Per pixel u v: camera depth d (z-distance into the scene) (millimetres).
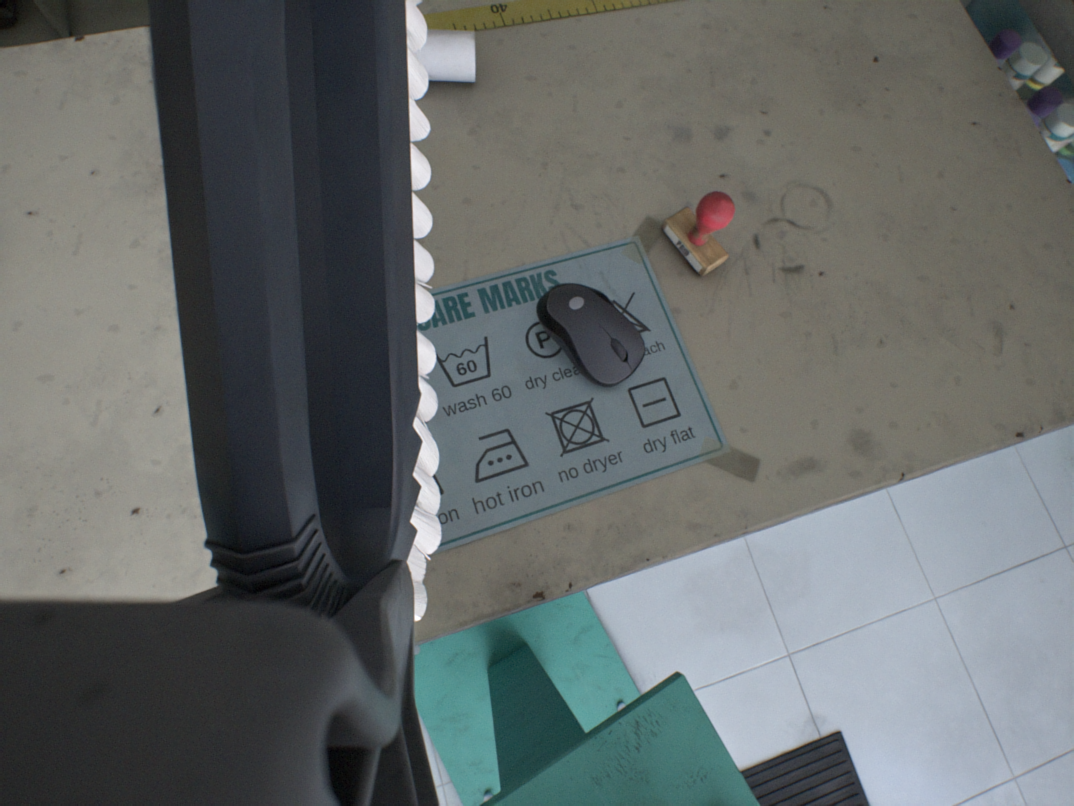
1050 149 611
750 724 1257
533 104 561
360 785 54
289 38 112
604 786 367
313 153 116
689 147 565
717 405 492
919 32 641
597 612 1293
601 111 567
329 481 128
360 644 79
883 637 1337
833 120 592
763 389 500
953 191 582
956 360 527
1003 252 566
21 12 1449
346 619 90
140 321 464
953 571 1397
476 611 428
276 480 80
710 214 465
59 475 426
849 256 547
